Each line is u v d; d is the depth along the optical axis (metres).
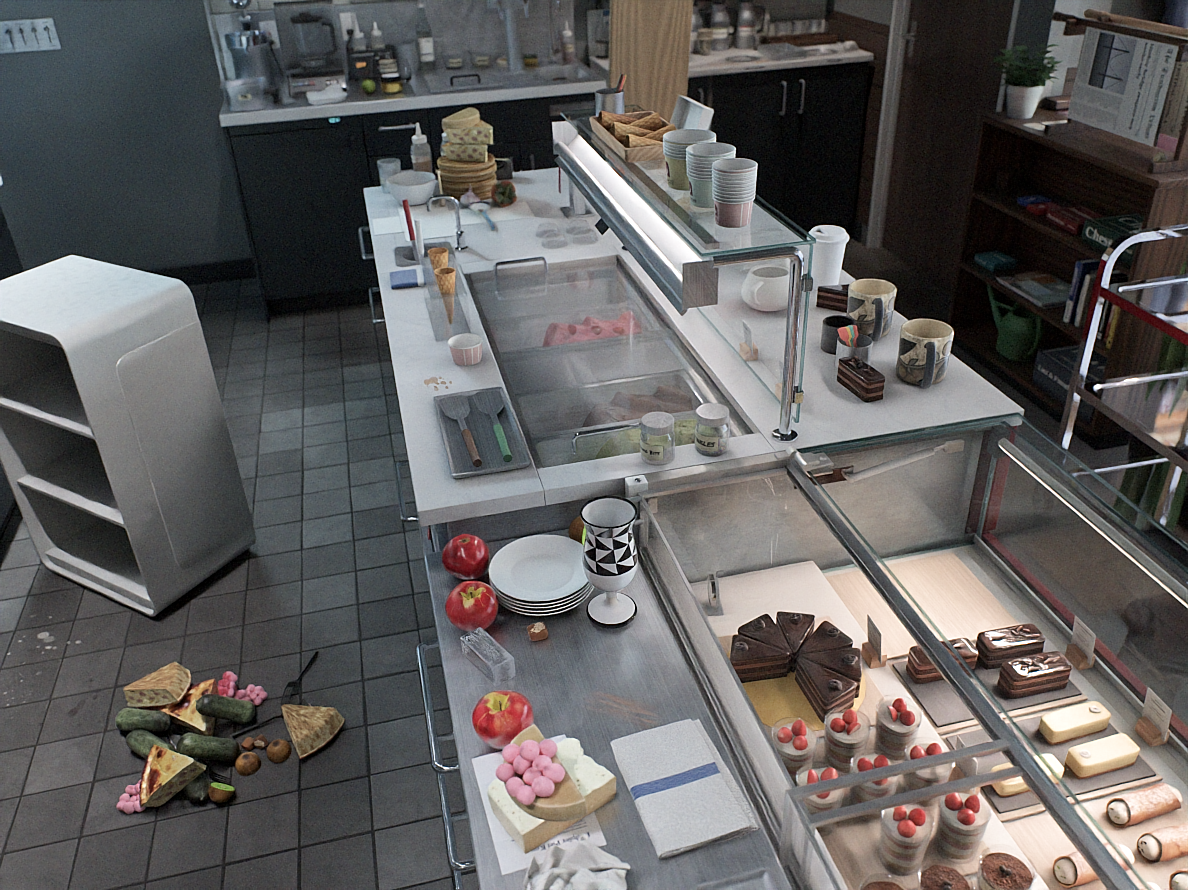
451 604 1.469
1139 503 2.768
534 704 1.364
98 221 4.718
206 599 2.842
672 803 1.198
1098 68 3.094
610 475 1.695
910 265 4.793
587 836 1.178
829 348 2.052
